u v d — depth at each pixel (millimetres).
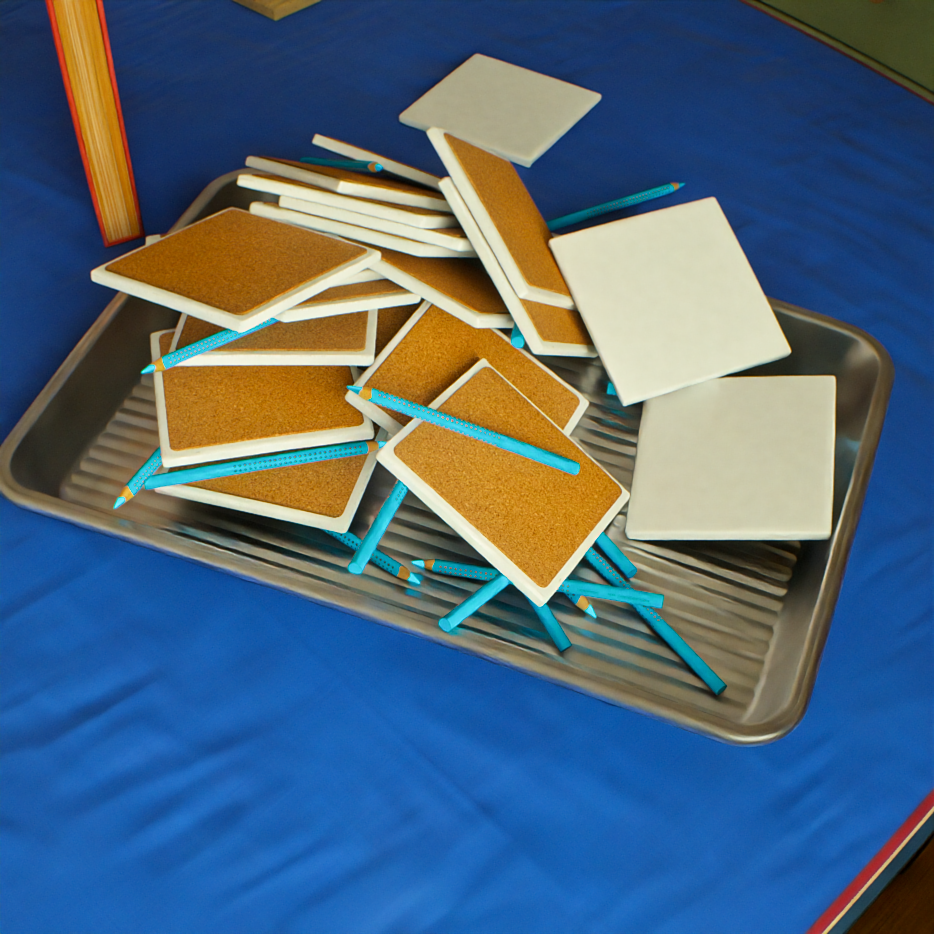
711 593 604
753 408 620
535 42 823
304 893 537
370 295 597
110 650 588
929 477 644
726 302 635
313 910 534
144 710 574
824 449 598
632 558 613
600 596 589
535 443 601
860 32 1583
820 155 770
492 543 562
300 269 561
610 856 546
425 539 616
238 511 622
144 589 603
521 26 834
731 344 633
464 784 560
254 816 552
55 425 616
